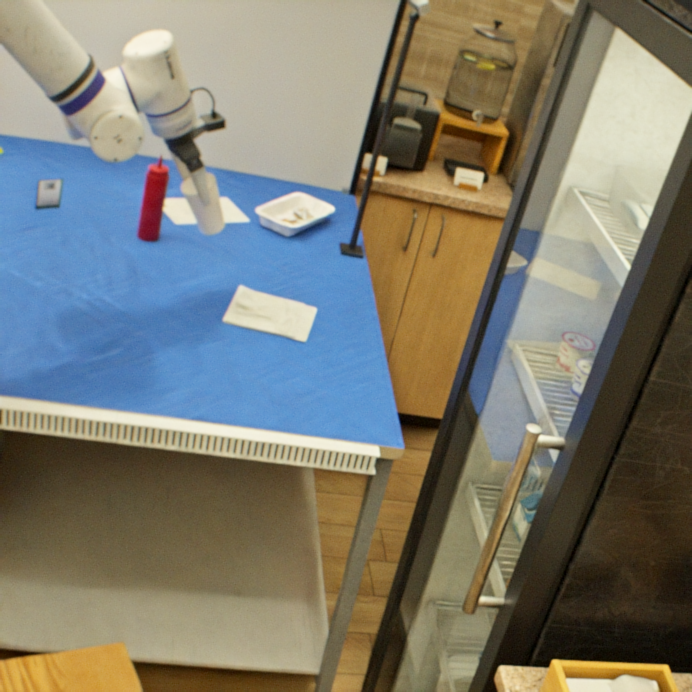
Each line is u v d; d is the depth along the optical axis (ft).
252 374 6.514
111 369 6.018
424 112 10.083
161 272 7.180
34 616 6.969
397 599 7.324
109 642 7.061
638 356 4.434
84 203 7.666
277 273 7.766
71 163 8.194
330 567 9.719
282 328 7.084
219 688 8.070
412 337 11.158
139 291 6.864
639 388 4.589
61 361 5.900
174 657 7.186
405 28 11.124
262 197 8.861
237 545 8.377
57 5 7.730
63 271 6.735
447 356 11.426
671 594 5.407
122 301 6.684
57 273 6.687
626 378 4.487
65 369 5.851
